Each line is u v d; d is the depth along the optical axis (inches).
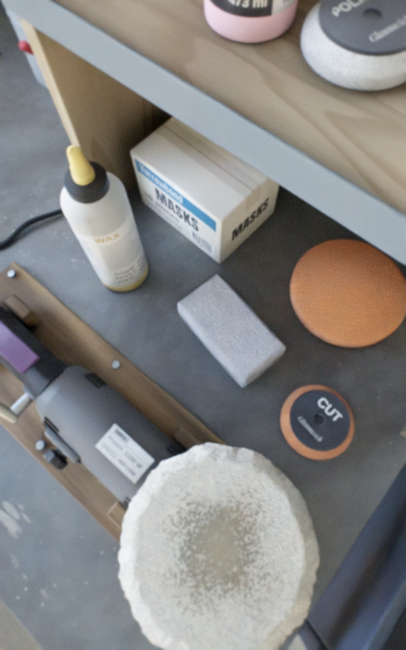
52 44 15.04
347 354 20.47
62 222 23.47
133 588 12.18
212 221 19.36
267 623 11.75
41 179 24.58
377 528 21.09
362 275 20.71
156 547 12.46
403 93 10.81
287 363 20.34
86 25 11.52
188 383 20.04
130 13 12.08
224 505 12.87
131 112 20.36
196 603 11.87
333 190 9.85
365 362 20.31
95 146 19.83
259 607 11.88
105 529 17.38
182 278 22.10
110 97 18.72
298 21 11.87
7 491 18.39
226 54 11.42
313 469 18.56
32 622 16.61
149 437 16.17
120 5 12.22
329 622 18.74
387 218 9.37
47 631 16.50
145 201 23.54
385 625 14.93
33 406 19.26
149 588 12.09
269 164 10.70
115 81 18.38
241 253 22.60
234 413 19.50
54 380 16.86
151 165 19.93
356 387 19.87
